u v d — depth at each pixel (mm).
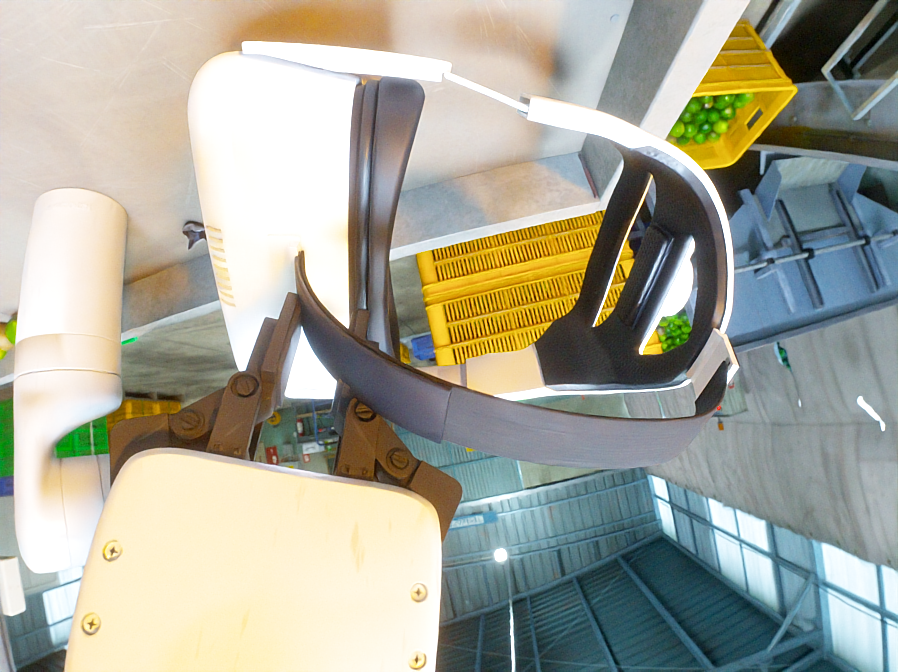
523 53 271
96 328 269
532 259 1077
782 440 2980
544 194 408
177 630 69
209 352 3131
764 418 3243
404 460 133
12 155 212
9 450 2468
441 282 1044
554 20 243
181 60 205
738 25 895
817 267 1203
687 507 5588
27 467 201
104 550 74
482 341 1007
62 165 243
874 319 1865
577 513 7261
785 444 2944
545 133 375
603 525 7087
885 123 671
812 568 2726
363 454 125
